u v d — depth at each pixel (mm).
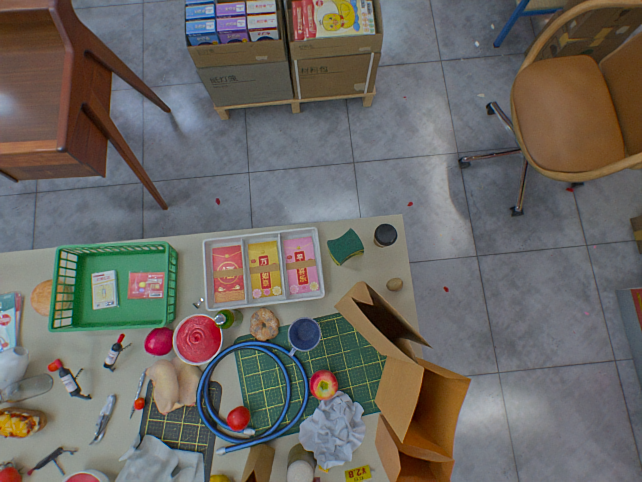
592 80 1460
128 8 2125
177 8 2123
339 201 1883
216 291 1032
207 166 1926
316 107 1991
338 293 1037
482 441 1653
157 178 1914
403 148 1940
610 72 1497
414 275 1805
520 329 1750
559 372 1710
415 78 2023
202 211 1877
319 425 943
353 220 1080
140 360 1004
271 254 1052
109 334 1018
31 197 1897
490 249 1829
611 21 1619
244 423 916
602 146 1410
